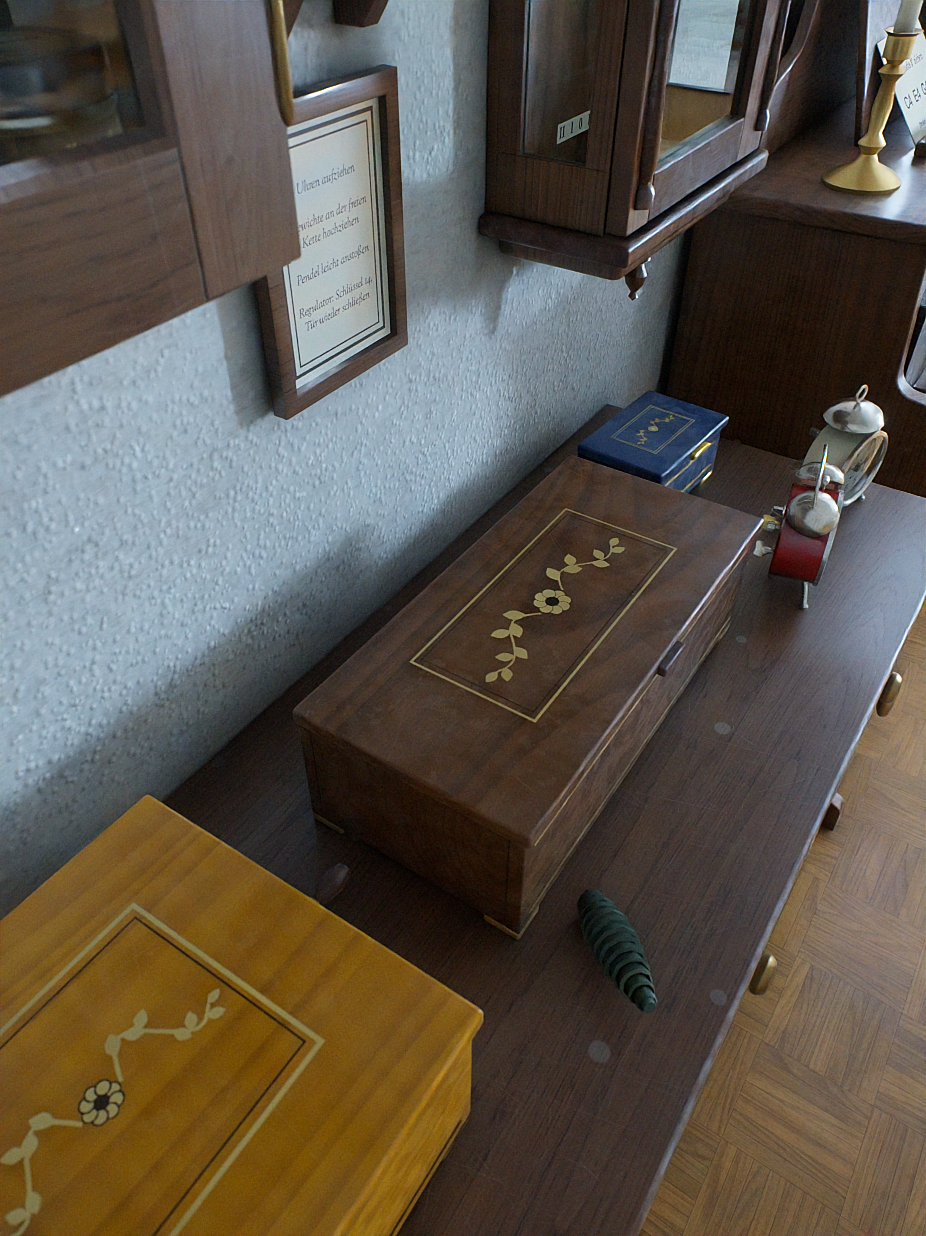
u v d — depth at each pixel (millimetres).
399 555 936
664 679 751
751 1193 1263
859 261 1144
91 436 570
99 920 529
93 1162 438
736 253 1219
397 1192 493
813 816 745
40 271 325
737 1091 1359
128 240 349
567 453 1154
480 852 624
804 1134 1318
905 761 1816
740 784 768
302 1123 449
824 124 1388
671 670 761
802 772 778
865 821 1710
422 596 748
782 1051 1401
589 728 642
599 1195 546
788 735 808
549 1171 555
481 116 783
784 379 1276
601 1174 554
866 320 1176
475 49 744
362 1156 438
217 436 659
